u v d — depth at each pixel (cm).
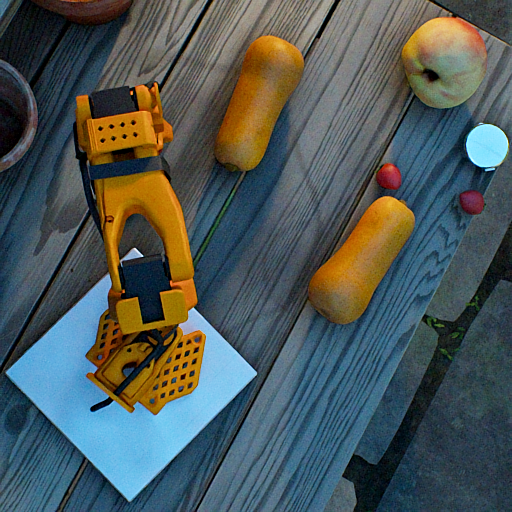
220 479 98.5
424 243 102.5
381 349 101.0
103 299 98.2
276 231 101.7
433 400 186.1
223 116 102.7
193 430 97.3
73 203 100.7
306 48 104.1
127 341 92.1
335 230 102.1
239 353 100.0
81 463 97.9
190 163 101.9
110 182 76.4
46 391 96.8
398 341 101.2
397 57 104.6
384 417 185.1
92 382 97.2
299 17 104.4
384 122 103.7
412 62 98.6
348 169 102.9
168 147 101.9
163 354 96.3
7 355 98.9
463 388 186.6
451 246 102.7
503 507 184.5
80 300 98.0
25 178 100.6
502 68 105.2
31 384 96.8
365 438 184.4
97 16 98.0
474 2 195.3
